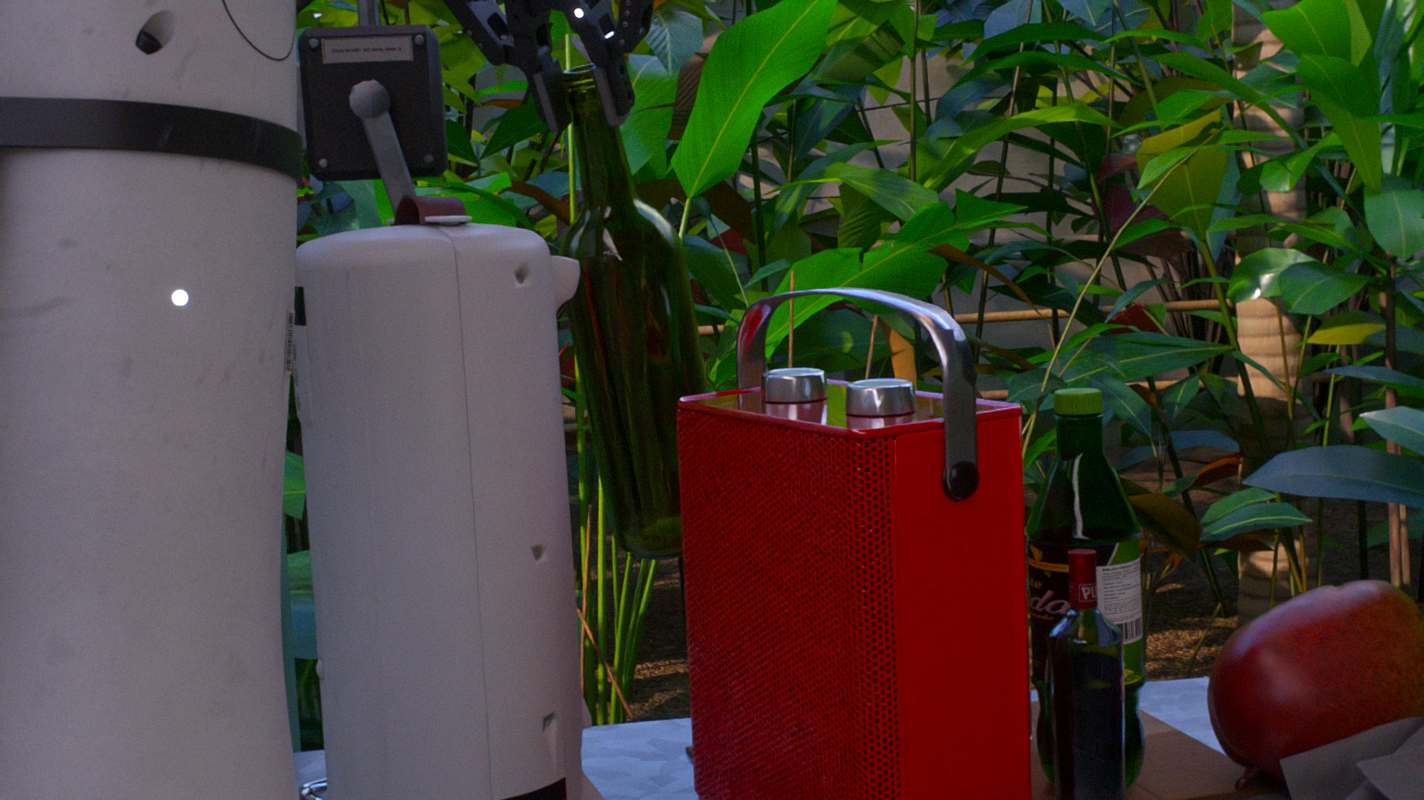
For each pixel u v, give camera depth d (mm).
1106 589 1014
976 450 925
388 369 905
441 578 916
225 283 552
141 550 538
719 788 1032
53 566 534
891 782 926
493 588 926
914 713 920
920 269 4398
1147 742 1135
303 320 927
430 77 1218
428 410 907
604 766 1156
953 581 928
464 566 918
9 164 536
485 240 918
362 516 918
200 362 546
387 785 931
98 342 534
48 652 532
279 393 578
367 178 1225
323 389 923
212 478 550
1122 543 1016
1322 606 1031
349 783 945
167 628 540
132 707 534
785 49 3704
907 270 4396
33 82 535
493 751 932
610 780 1128
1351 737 995
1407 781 951
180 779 537
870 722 912
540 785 950
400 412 907
